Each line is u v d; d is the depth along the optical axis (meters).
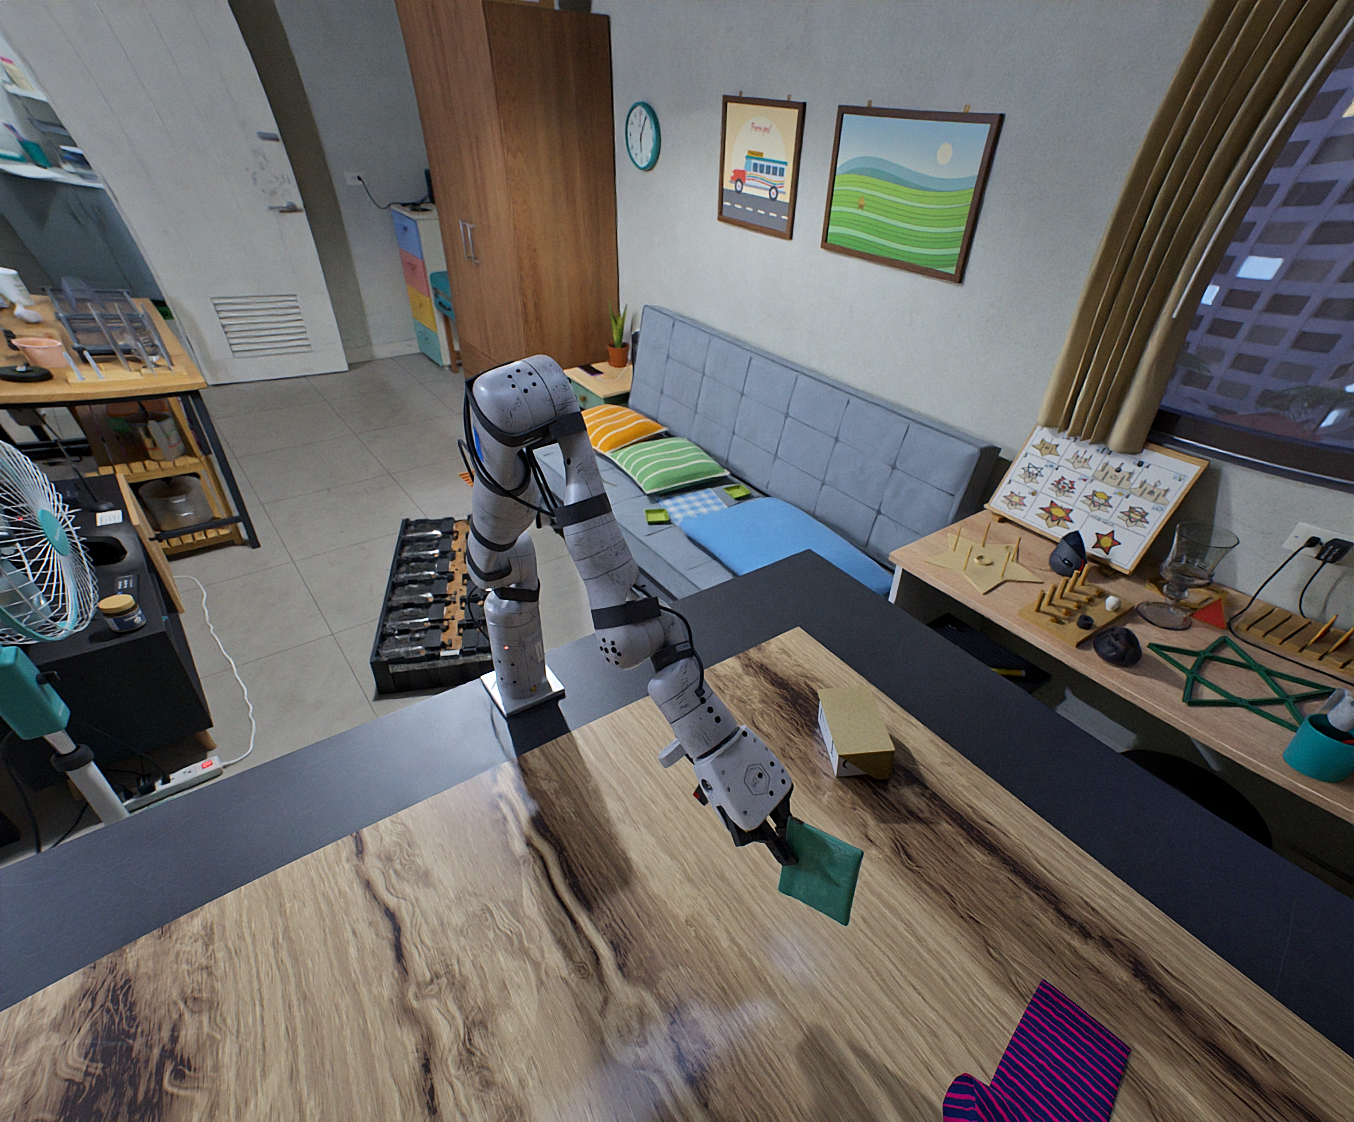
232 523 3.212
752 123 2.789
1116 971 1.005
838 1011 0.942
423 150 4.958
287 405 4.626
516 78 3.162
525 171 3.343
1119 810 1.215
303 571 3.182
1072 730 1.356
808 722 1.345
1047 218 2.056
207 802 1.181
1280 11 1.582
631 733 1.310
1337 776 1.450
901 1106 0.869
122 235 5.499
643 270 3.667
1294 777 1.466
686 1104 0.859
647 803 1.189
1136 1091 0.908
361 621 2.916
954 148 2.197
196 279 4.521
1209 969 1.022
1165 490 1.952
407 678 2.581
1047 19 1.952
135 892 1.070
